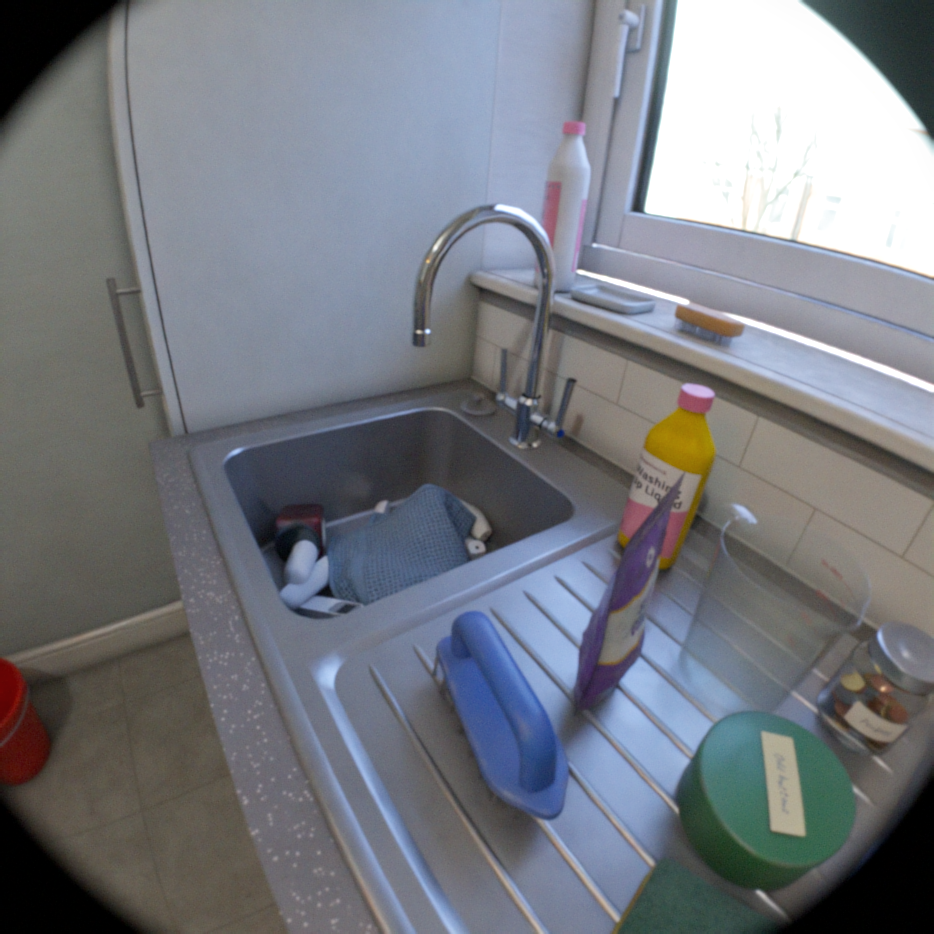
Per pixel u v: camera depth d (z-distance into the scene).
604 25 0.780
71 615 1.271
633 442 0.725
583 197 0.724
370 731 0.383
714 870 0.294
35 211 0.851
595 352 0.743
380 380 0.916
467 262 0.902
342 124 0.676
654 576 0.391
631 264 0.884
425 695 0.414
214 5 0.517
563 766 0.330
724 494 0.620
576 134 0.699
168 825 1.017
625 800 0.344
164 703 1.285
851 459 0.482
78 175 0.867
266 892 0.928
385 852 0.302
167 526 0.570
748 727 0.339
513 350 0.903
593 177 0.893
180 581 0.498
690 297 0.804
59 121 0.798
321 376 0.847
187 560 0.525
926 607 0.439
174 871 0.932
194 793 1.091
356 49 0.634
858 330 0.605
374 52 0.649
